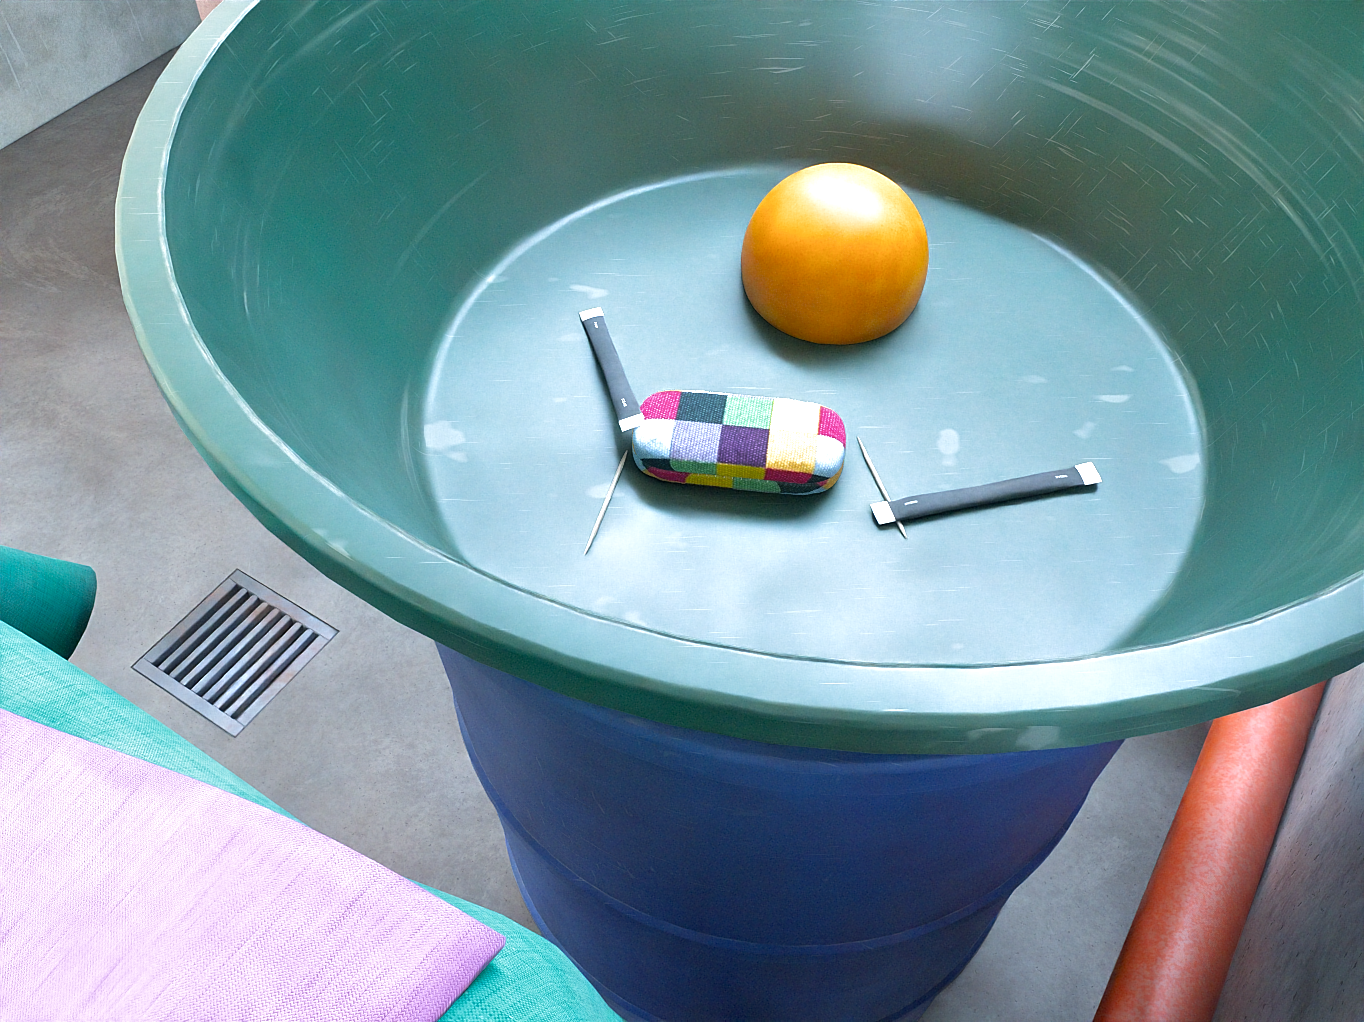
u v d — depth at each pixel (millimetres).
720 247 682
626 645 316
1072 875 1097
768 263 615
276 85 533
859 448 585
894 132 712
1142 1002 693
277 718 1193
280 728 1186
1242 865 748
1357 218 535
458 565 332
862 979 704
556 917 784
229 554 1322
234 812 246
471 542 547
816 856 531
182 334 390
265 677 1224
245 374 414
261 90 524
